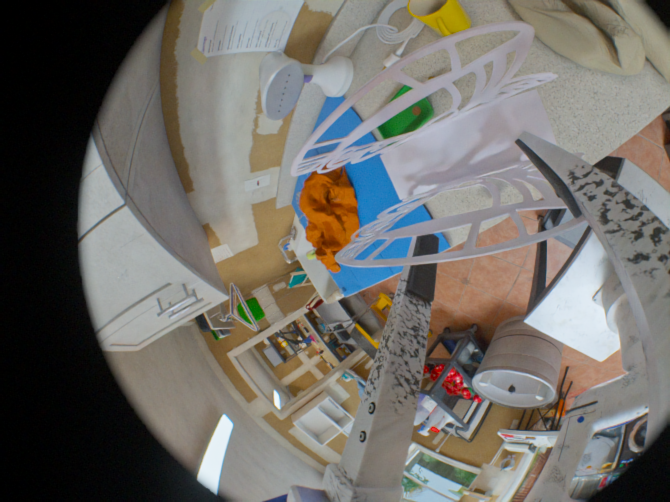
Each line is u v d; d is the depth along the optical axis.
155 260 0.134
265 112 0.234
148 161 0.106
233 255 0.936
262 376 2.771
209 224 0.571
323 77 0.306
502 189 0.317
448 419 1.010
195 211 0.453
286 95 0.233
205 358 1.076
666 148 0.304
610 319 0.201
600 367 0.857
